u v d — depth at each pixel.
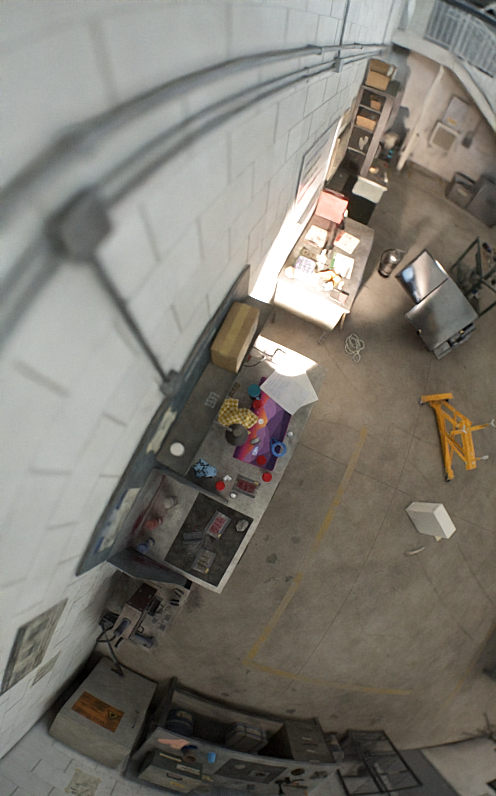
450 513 2.550
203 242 0.884
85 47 0.167
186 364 1.288
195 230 0.793
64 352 0.533
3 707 0.520
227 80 0.453
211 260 1.021
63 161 0.250
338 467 2.729
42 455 0.586
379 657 2.077
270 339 3.114
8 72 0.120
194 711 1.734
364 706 1.843
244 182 0.902
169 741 1.150
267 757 1.112
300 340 3.115
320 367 2.061
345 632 2.211
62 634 1.096
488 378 3.025
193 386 1.521
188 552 1.691
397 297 3.327
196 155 0.576
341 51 0.838
